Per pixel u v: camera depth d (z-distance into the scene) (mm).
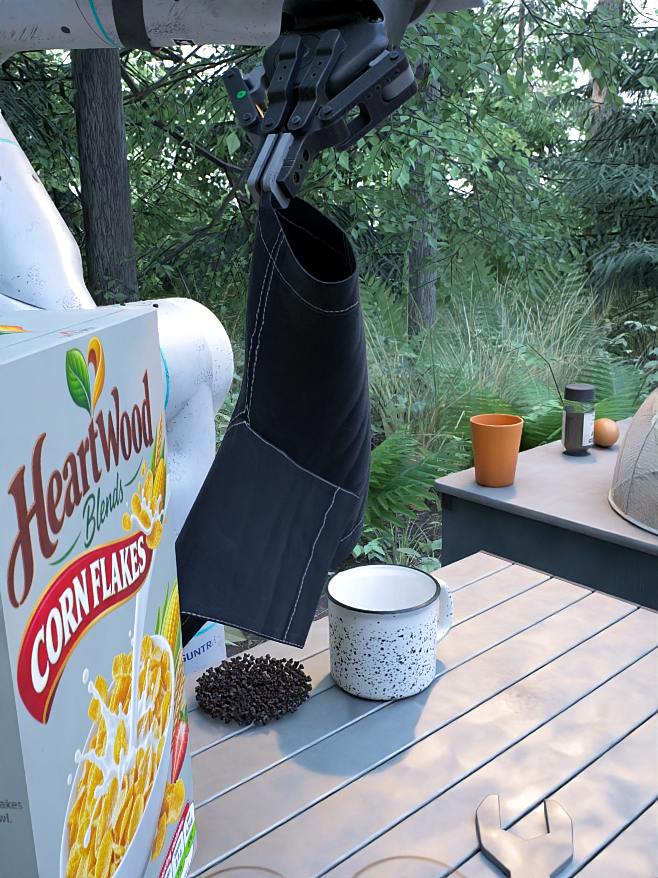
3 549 254
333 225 451
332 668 658
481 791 534
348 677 638
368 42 473
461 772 553
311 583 513
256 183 456
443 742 585
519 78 3221
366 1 485
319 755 574
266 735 598
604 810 515
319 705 634
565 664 684
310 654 710
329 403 474
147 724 396
